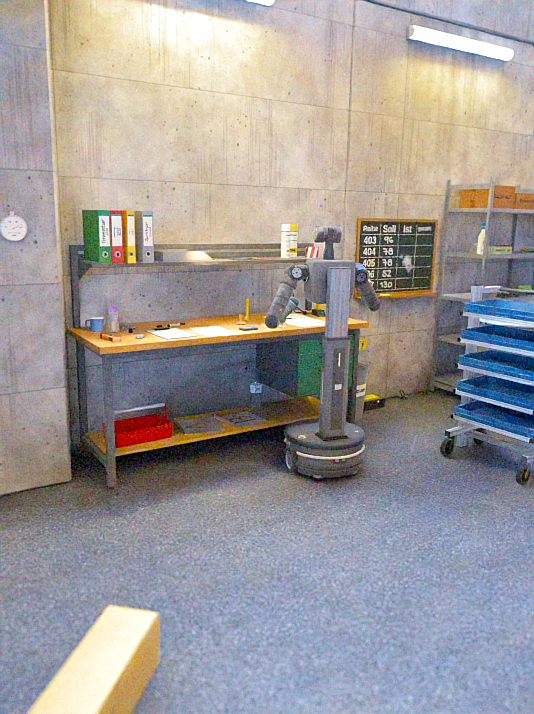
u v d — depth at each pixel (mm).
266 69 4495
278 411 4733
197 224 4446
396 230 5449
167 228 4332
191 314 4561
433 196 5621
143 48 4005
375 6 4888
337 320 3802
